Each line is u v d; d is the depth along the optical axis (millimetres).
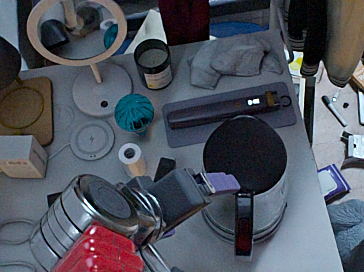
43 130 1116
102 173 1078
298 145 1066
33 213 1054
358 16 1076
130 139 1106
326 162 1845
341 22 1085
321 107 1939
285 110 1099
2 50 959
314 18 1065
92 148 1095
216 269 974
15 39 1867
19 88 1167
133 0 1905
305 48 1177
